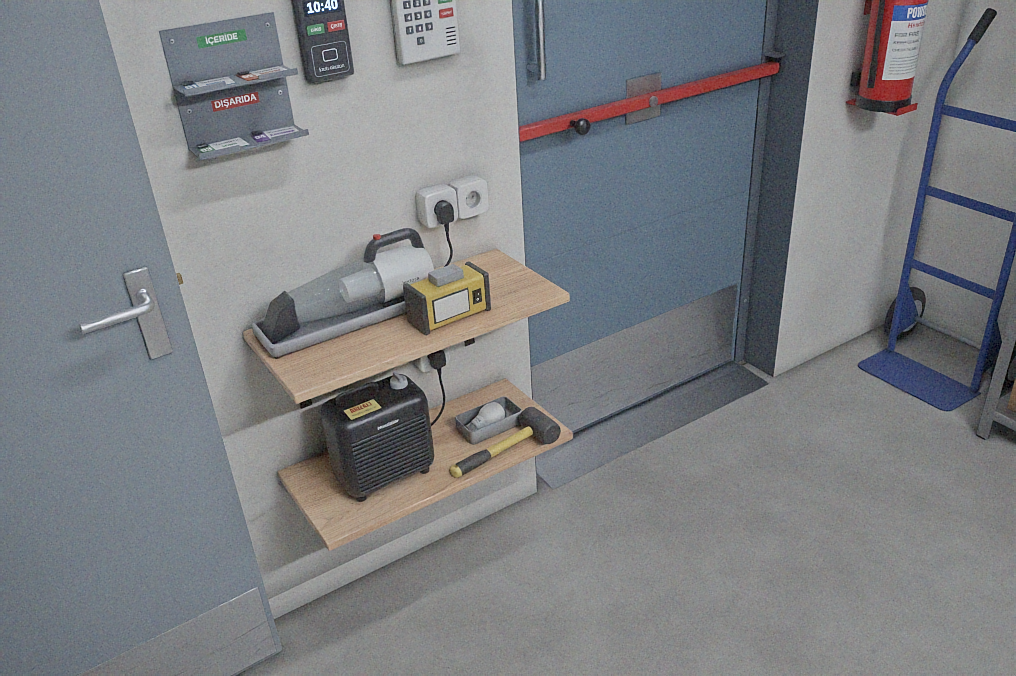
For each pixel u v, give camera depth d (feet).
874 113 9.023
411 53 5.835
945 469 8.503
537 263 7.961
